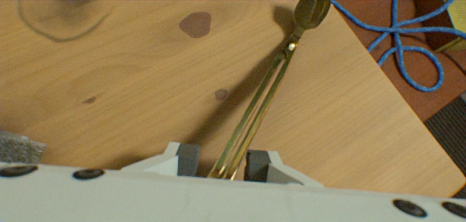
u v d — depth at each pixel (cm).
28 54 15.3
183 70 16.3
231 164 12.0
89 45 15.9
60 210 6.1
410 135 17.1
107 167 14.2
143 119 15.2
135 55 16.1
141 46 16.3
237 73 16.7
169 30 16.8
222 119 15.8
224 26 17.4
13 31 15.5
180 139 15.1
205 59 16.6
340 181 15.7
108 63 15.7
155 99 15.6
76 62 15.5
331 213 7.0
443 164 16.9
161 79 15.9
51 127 14.4
